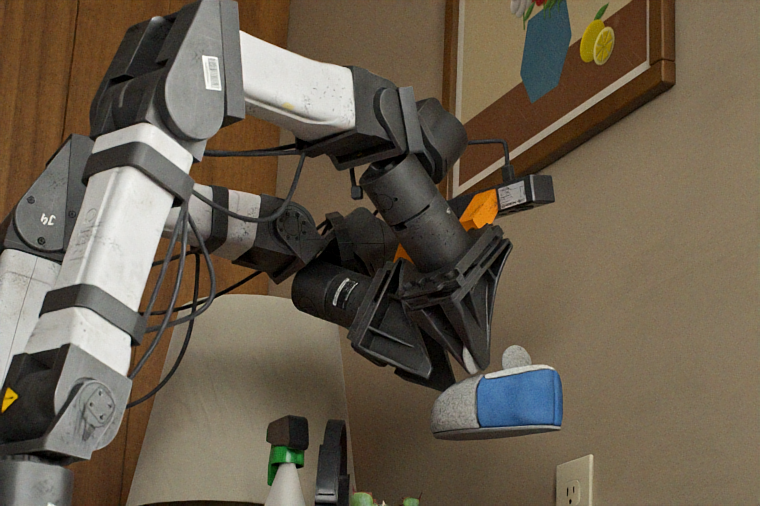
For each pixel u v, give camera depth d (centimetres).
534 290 200.0
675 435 168.1
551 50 204.8
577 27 199.8
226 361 215.8
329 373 220.9
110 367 125.9
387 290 170.6
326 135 154.1
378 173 158.4
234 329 217.8
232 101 138.5
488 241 161.7
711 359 164.8
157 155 133.0
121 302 128.3
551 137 199.1
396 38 253.2
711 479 161.3
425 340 174.4
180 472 210.5
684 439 166.6
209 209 174.5
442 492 212.6
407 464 223.3
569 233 194.8
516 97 211.2
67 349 123.4
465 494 206.8
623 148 187.2
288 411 213.8
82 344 124.3
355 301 174.2
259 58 145.3
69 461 121.2
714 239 168.0
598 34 195.0
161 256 278.7
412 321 168.8
